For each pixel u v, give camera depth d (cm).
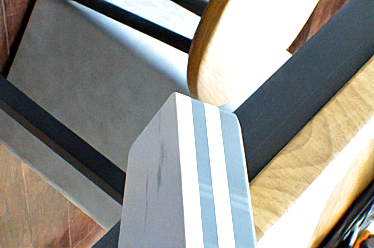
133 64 152.1
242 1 111.8
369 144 57.4
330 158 51.4
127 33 153.0
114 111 156.3
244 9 114.3
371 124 53.7
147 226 16.1
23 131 167.9
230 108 145.8
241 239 15.1
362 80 54.8
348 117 53.1
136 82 152.6
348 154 53.5
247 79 131.3
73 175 164.0
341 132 52.4
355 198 66.5
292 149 51.5
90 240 257.6
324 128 52.5
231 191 15.8
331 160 51.4
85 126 160.2
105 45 154.2
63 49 159.0
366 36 62.2
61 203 225.6
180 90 148.5
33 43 162.2
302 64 60.3
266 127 57.1
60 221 231.9
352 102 53.7
